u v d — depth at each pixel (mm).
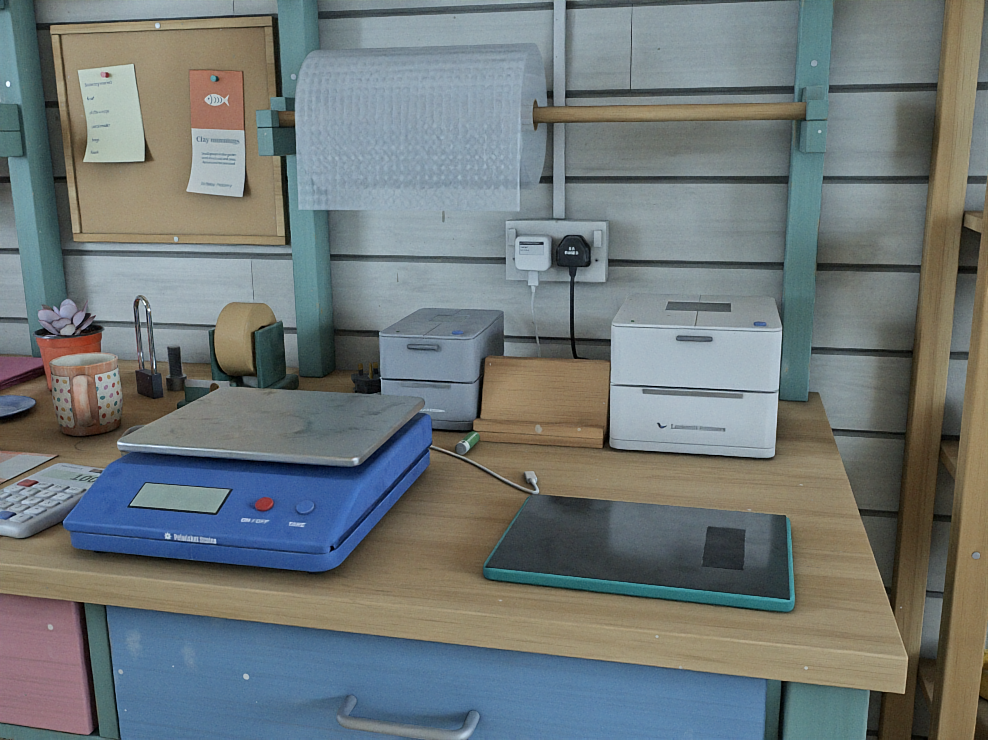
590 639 755
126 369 1590
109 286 1640
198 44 1493
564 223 1403
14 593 877
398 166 1477
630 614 768
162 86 1523
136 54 1521
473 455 1149
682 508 947
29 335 1699
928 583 1437
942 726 1120
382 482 936
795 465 1102
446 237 1485
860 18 1287
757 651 726
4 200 1649
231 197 1539
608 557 841
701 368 1107
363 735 856
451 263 1493
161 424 991
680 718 782
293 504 862
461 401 1221
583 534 890
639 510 944
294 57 1411
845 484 1042
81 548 875
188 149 1537
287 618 815
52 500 980
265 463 928
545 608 779
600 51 1372
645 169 1394
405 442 1003
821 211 1353
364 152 1484
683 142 1374
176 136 1537
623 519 923
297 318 1505
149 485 901
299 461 895
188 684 888
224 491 884
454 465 1115
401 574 842
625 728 795
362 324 1550
